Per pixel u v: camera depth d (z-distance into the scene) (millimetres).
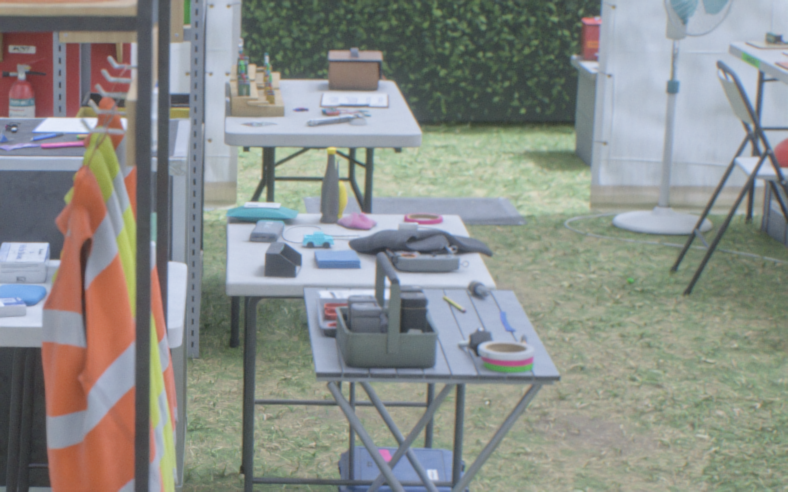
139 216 3123
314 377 6538
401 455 4696
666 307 7384
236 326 6863
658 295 7558
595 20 10293
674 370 6592
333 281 4746
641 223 8626
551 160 10273
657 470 5634
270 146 6551
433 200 9281
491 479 5569
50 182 4917
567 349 6844
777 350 6817
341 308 4220
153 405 3483
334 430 6000
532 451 5801
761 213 8957
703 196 8980
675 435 5935
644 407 6203
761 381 6465
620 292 7534
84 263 3270
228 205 9148
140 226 3127
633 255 8200
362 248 5004
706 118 8892
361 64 7381
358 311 4023
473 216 8939
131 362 3268
